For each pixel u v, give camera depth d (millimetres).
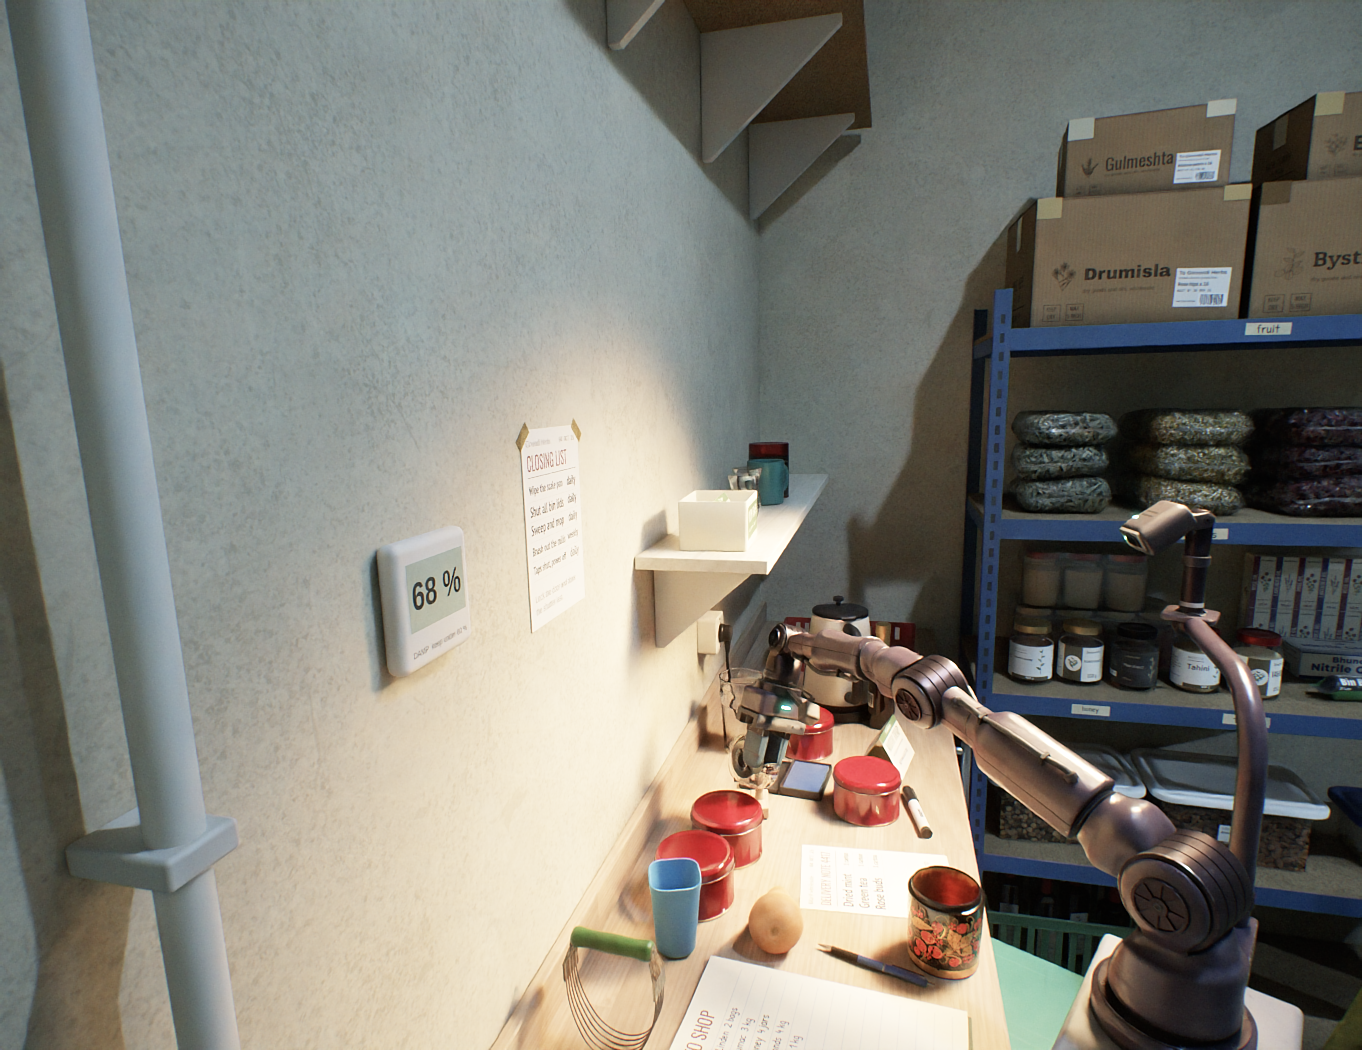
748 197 1971
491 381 722
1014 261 1819
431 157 620
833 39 1480
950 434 2106
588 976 918
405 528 598
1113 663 1775
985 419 2077
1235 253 1557
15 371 329
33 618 338
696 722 1481
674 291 1322
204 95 415
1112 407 1993
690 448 1456
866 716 1603
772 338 2181
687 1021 830
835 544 2242
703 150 1476
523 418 787
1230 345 1890
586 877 989
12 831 332
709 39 1438
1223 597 2007
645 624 1208
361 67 536
